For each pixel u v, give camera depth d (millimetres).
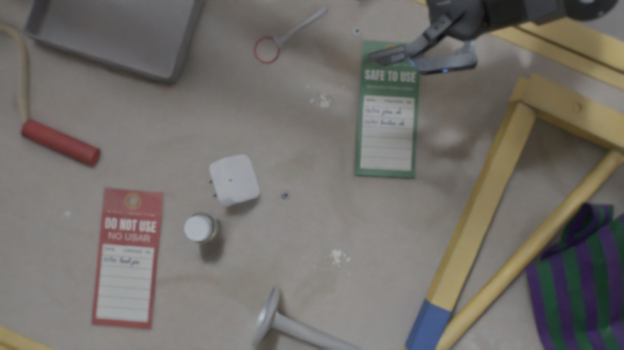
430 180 916
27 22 877
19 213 912
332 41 922
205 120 917
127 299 904
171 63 916
